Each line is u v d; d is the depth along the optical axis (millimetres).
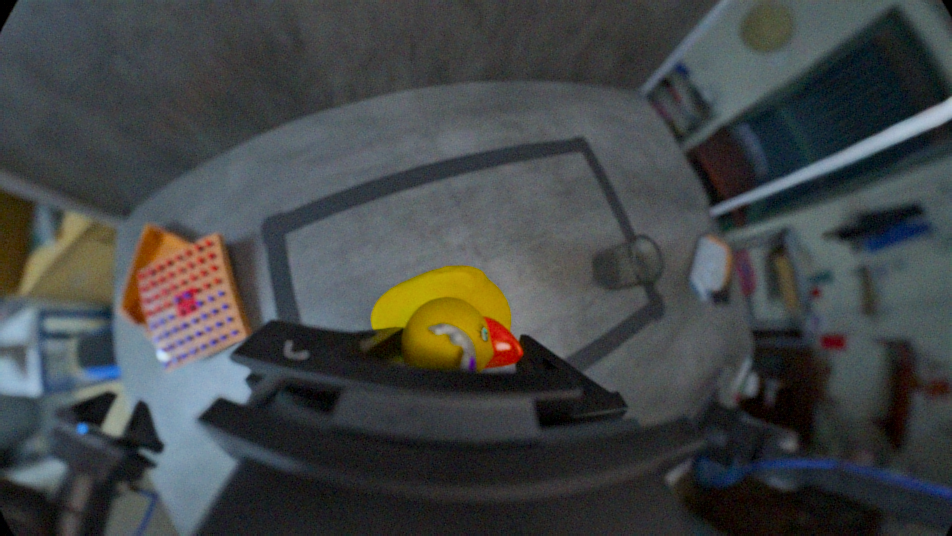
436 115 358
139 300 176
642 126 491
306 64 224
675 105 1543
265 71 197
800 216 879
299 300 258
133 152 135
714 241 435
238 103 211
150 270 151
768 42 571
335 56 236
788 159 1613
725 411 268
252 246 255
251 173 272
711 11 234
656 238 404
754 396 1308
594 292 345
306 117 310
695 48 1088
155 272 158
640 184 428
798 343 854
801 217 873
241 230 254
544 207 358
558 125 411
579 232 362
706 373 372
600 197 390
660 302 373
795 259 836
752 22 571
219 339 198
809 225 826
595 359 323
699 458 277
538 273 332
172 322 166
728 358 399
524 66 385
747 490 823
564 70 418
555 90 441
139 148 139
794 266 846
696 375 363
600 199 389
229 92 188
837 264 661
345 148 313
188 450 160
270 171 280
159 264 159
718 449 230
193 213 235
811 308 839
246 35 139
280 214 272
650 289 373
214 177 254
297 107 282
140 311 174
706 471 703
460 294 116
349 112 328
